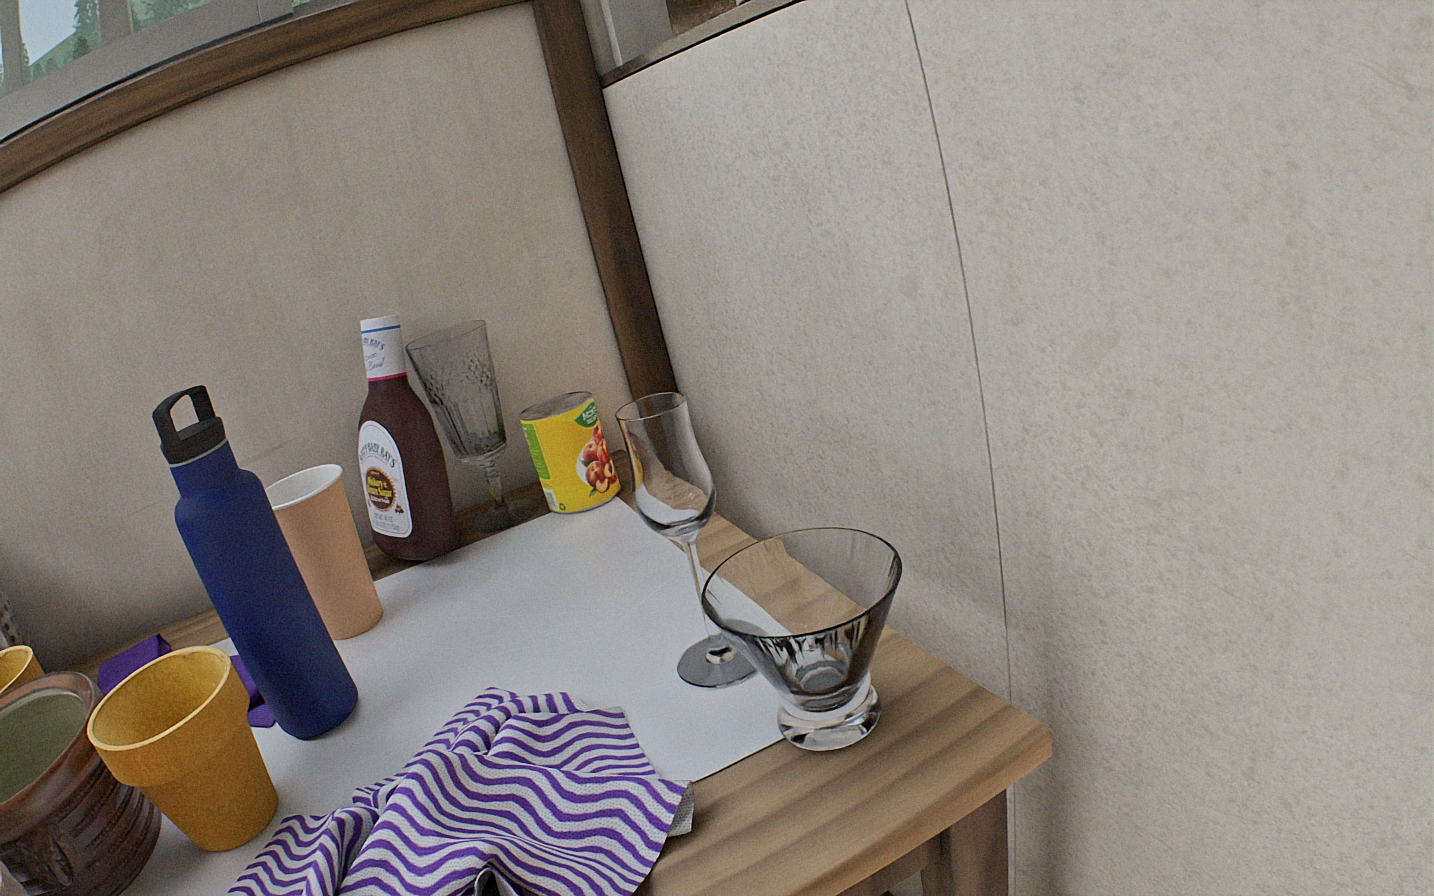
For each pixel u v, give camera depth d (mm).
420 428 774
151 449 760
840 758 441
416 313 871
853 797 410
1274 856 378
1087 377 432
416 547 777
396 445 764
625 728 502
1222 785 413
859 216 568
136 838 410
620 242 944
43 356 677
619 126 889
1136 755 483
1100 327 411
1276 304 307
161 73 666
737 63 629
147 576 778
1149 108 330
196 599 810
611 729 501
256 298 787
